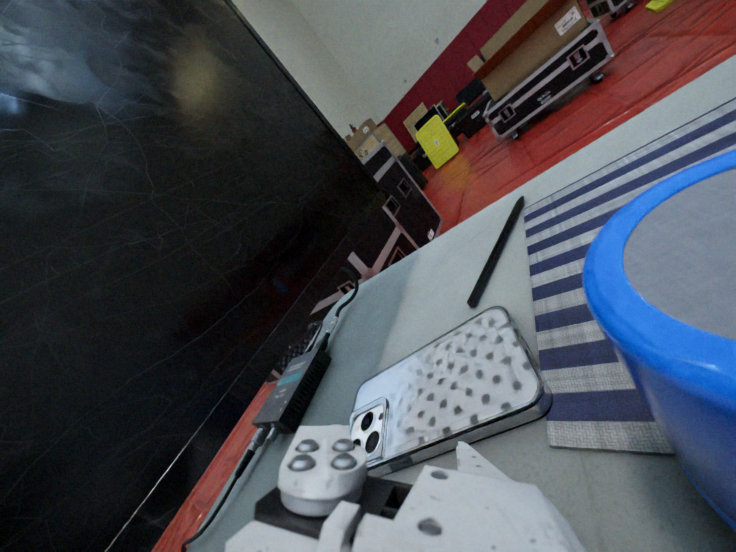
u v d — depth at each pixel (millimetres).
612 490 94
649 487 88
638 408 102
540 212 240
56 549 92
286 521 53
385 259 1348
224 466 2255
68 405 105
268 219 205
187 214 165
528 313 174
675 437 52
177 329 139
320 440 75
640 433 97
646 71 1815
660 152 187
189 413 129
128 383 119
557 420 118
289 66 8355
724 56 1346
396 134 11787
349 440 72
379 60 10481
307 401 307
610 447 100
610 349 123
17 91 133
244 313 165
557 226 210
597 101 2035
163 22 211
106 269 129
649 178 177
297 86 301
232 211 187
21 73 137
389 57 10308
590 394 116
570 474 104
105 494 103
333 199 269
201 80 214
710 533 75
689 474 66
